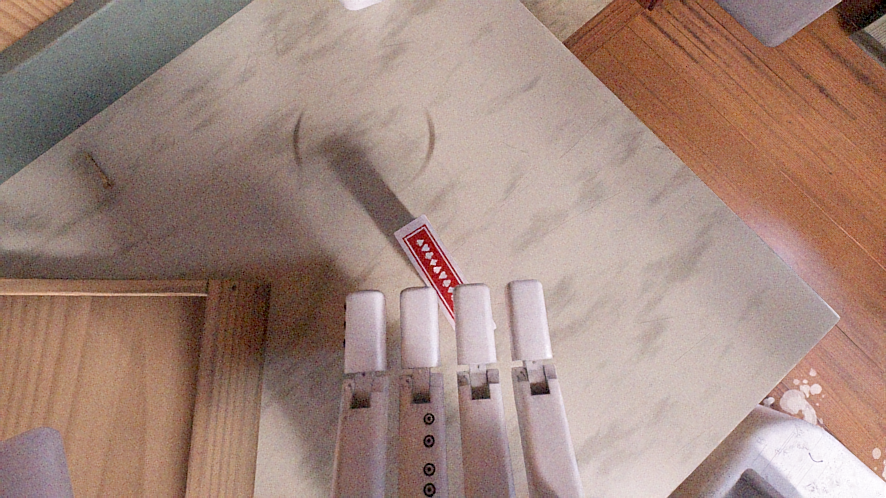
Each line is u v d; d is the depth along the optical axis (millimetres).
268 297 280
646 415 270
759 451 748
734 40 1308
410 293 146
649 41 1309
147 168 301
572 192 296
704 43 1306
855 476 740
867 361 1138
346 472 120
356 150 303
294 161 301
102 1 257
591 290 284
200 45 318
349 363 139
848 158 1239
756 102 1271
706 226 292
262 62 315
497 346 278
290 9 323
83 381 269
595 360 276
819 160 1238
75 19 255
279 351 278
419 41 318
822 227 1203
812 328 279
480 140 303
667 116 1265
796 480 740
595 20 1322
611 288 284
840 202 1216
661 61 1297
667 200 295
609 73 1291
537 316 143
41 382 269
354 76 313
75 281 226
